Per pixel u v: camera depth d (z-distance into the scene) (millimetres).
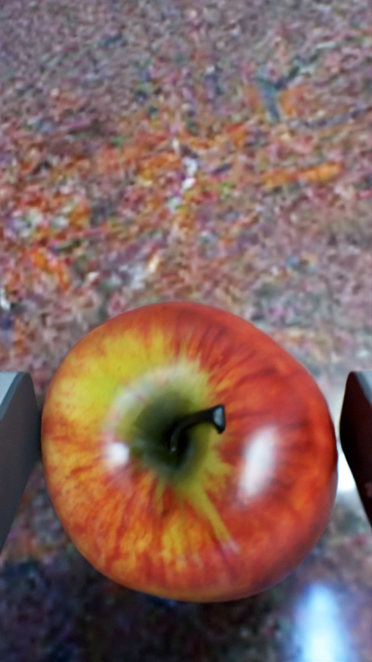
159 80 197
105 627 145
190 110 191
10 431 97
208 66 196
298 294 166
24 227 185
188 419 93
